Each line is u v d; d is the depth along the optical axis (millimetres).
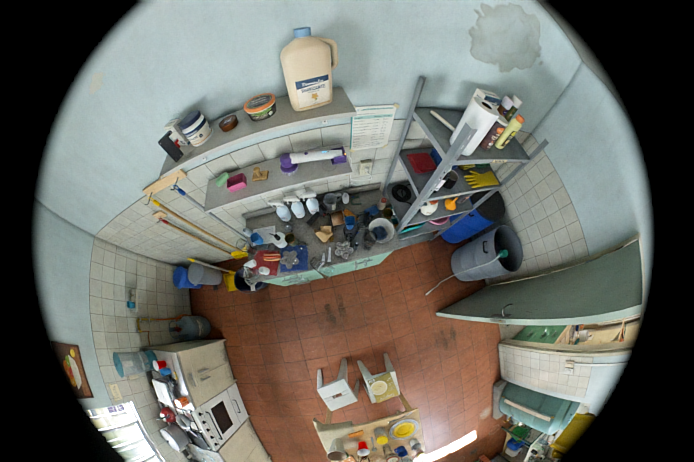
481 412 1303
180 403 670
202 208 874
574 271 618
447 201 1272
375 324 1832
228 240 1557
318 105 495
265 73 431
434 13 252
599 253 405
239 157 752
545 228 982
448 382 1550
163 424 511
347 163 814
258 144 722
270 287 1961
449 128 640
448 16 249
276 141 741
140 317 959
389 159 1065
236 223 1319
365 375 1347
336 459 656
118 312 716
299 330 1811
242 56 340
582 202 546
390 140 904
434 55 433
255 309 1875
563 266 798
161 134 441
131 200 622
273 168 811
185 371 921
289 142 770
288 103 519
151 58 156
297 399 1532
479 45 336
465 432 1205
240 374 1600
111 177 407
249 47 320
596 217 422
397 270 2021
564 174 669
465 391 1475
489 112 385
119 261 878
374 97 633
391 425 888
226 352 1675
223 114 518
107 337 478
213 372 1255
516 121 462
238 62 355
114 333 579
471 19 228
